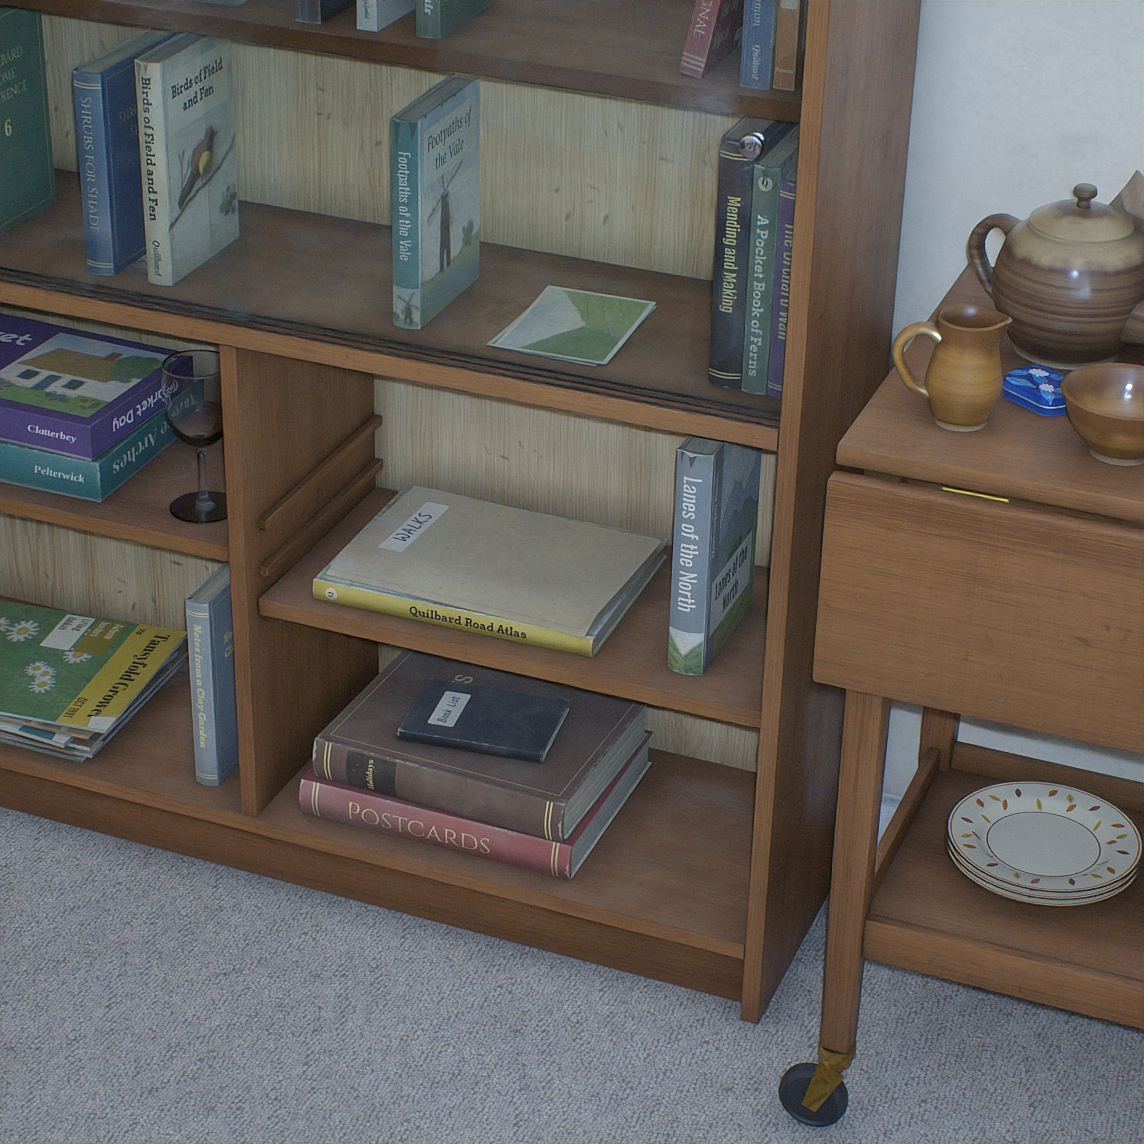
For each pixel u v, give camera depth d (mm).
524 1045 2419
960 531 1926
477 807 2500
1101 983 2139
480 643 2414
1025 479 1911
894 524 1945
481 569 2473
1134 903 2270
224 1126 2312
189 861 2665
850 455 1956
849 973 2222
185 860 2667
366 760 2536
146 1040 2414
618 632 2437
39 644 2798
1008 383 2025
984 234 2133
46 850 2677
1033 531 1903
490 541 2522
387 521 2555
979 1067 2404
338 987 2489
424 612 2436
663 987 2499
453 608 2426
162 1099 2342
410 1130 2313
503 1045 2418
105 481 2533
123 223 2416
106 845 2687
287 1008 2460
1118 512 1893
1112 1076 2397
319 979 2499
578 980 2506
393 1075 2378
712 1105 2350
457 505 2587
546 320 2344
